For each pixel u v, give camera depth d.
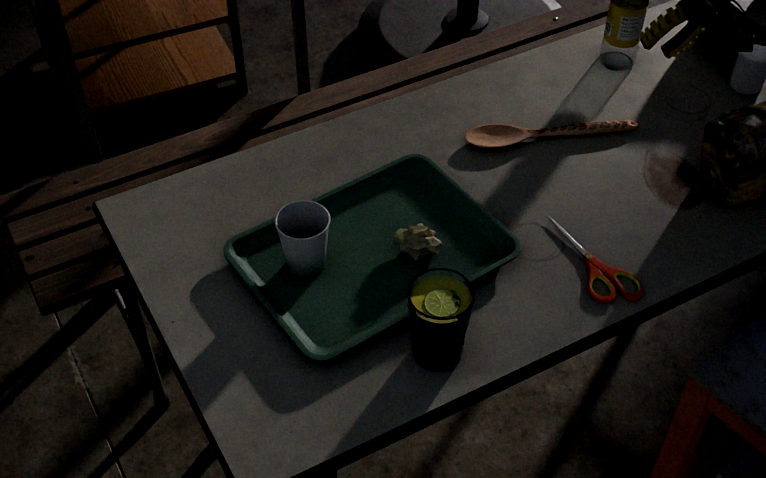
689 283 1.419
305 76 2.179
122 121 2.734
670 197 1.541
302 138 1.644
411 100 1.712
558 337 1.353
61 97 2.771
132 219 1.514
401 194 1.544
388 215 1.512
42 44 2.946
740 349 1.484
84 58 2.860
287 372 1.314
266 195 1.550
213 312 1.386
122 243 1.479
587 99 1.712
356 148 1.626
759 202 1.533
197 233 1.493
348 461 1.239
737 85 1.716
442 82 1.747
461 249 1.462
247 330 1.364
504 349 1.339
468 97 1.717
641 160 1.602
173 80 2.786
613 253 1.460
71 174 2.001
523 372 1.319
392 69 2.239
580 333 1.357
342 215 1.513
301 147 1.628
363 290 1.408
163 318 1.379
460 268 1.436
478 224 1.493
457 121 1.673
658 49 1.812
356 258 1.451
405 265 1.441
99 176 1.996
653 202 1.535
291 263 1.406
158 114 2.769
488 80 1.750
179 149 2.052
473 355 1.332
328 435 1.247
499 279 1.426
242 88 2.831
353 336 1.349
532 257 1.456
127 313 2.112
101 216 1.521
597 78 1.753
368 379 1.306
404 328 1.365
